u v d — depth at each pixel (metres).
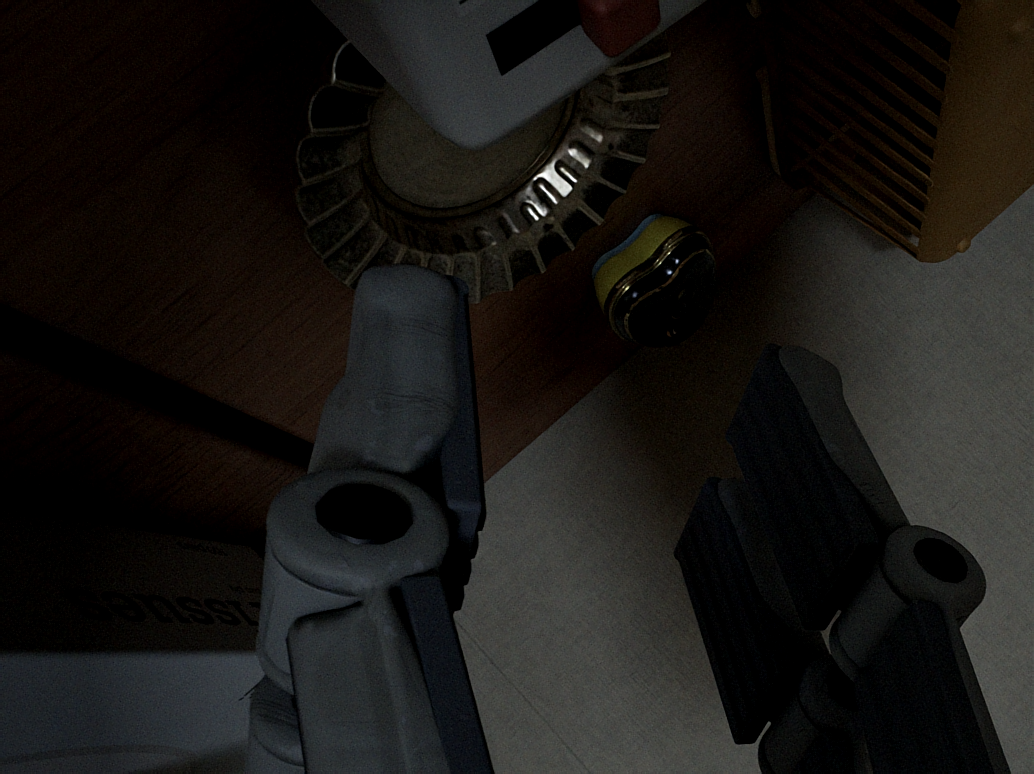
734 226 0.409
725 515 0.170
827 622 0.142
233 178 0.224
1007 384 0.444
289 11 0.204
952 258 0.454
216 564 0.307
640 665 0.428
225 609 0.291
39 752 0.248
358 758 0.085
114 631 0.245
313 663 0.091
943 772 0.112
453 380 0.117
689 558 0.181
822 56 0.306
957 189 0.325
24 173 0.192
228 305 0.250
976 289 0.451
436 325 0.122
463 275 0.284
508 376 0.370
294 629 0.094
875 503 0.138
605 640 0.430
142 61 0.192
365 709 0.087
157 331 0.241
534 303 0.346
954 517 0.435
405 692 0.086
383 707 0.087
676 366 0.448
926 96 0.466
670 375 0.447
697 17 0.294
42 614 0.230
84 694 0.242
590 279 0.360
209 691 0.283
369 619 0.092
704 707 0.424
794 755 0.152
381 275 0.125
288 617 0.096
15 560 0.237
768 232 0.436
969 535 0.434
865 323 0.450
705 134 0.343
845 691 0.150
